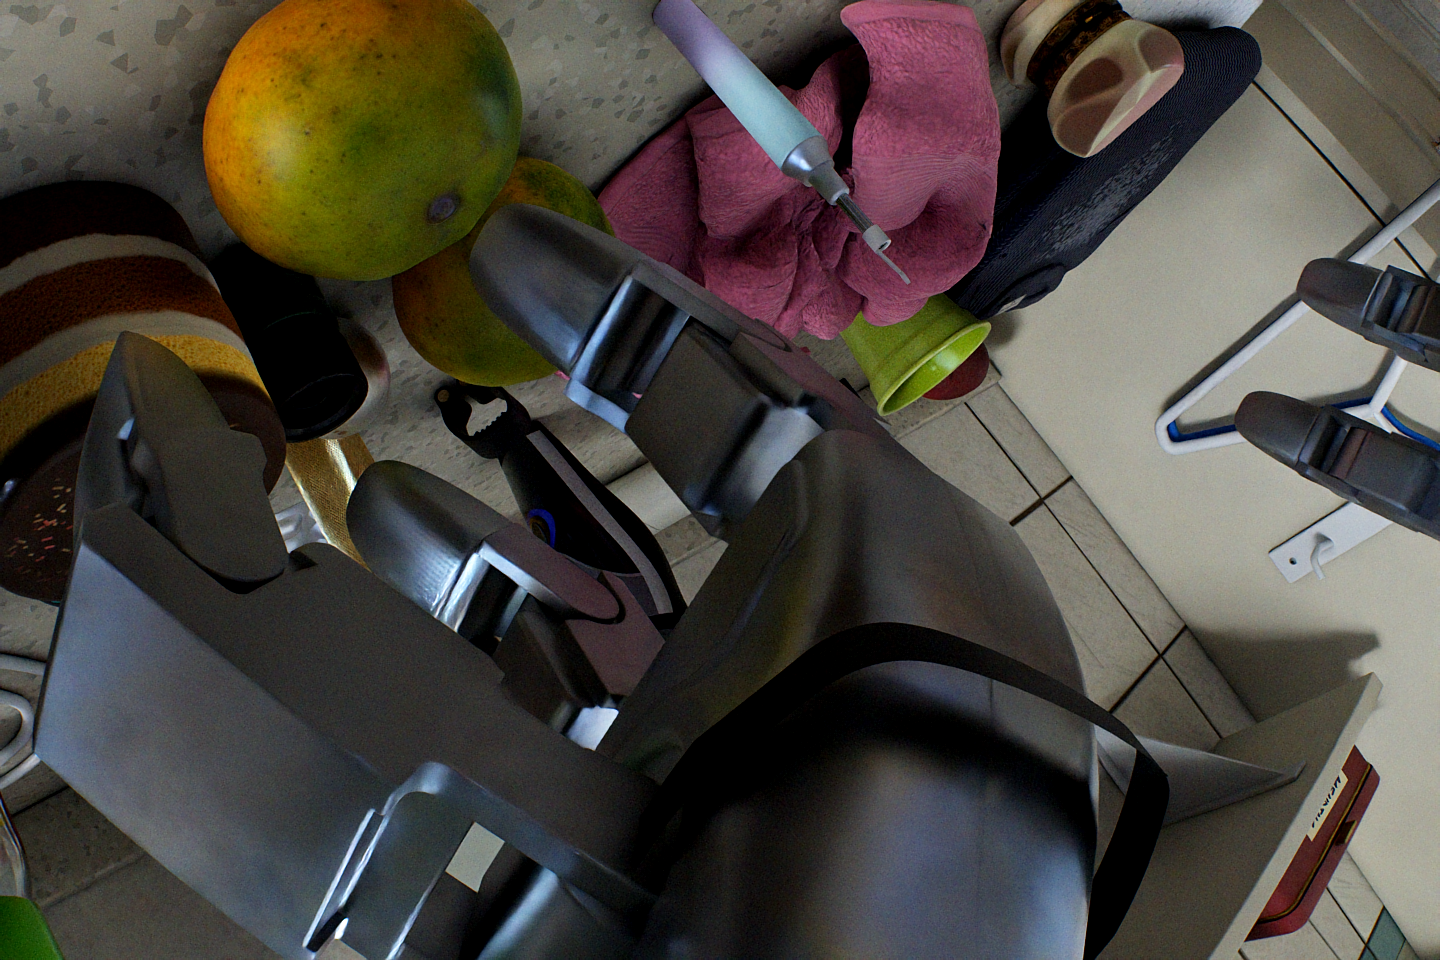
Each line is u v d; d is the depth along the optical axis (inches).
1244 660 36.32
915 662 3.13
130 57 7.28
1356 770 28.10
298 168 7.30
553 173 11.57
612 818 3.03
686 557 29.95
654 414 5.71
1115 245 34.16
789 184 14.50
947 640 2.96
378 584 3.58
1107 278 34.96
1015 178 22.55
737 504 5.52
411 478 6.93
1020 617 3.64
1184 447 33.04
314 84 7.07
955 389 34.32
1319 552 30.72
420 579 6.67
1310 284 12.63
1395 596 30.44
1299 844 23.97
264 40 7.11
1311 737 28.55
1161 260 33.00
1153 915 25.42
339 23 7.12
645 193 14.82
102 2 6.63
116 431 3.39
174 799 2.77
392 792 2.60
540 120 12.08
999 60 19.06
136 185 8.52
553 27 10.71
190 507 3.08
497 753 2.99
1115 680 35.01
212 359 7.93
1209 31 23.85
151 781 2.77
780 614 3.46
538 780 2.99
